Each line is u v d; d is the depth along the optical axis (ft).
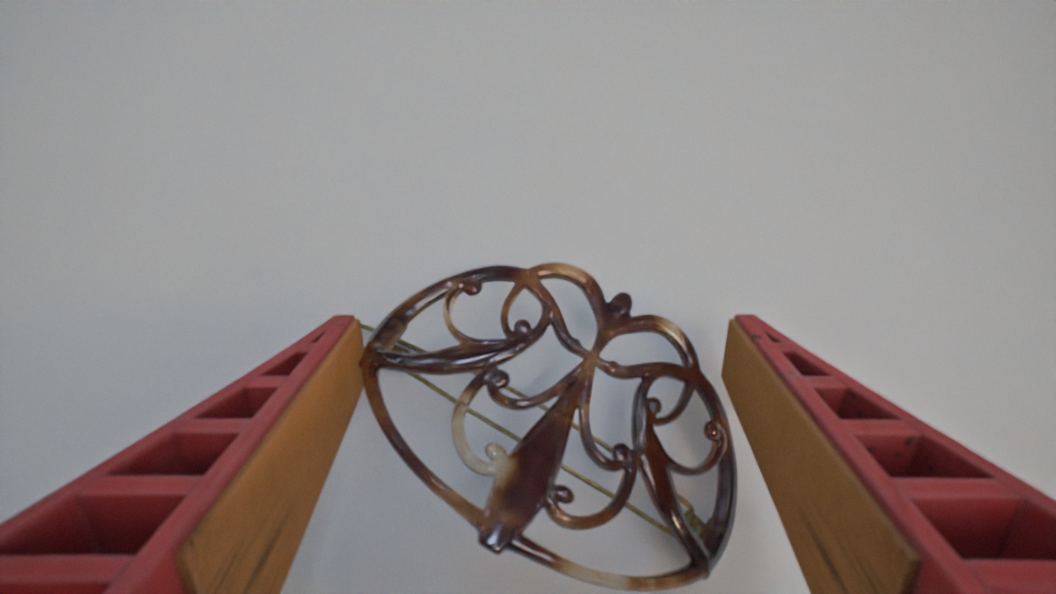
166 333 0.422
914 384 0.423
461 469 0.396
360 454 0.397
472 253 0.449
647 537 0.384
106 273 0.436
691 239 0.457
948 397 0.420
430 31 0.519
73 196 0.457
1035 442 0.411
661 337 0.430
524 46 0.516
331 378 0.332
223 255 0.443
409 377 0.416
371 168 0.472
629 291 0.441
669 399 0.415
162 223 0.451
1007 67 0.520
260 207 0.458
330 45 0.511
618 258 0.450
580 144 0.484
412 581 0.372
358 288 0.437
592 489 0.393
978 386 0.423
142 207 0.455
